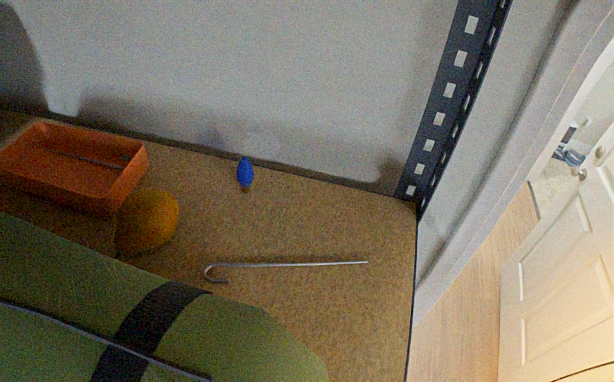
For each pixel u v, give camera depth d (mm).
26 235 210
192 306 193
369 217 436
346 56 377
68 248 216
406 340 324
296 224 418
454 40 309
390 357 311
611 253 1048
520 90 347
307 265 379
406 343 322
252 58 404
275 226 412
